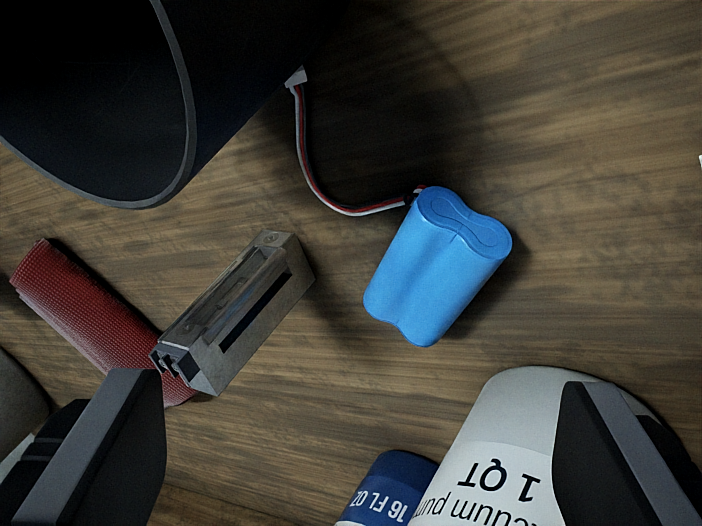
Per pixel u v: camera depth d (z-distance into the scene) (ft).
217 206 1.105
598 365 0.879
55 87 0.743
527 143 0.720
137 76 0.785
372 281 0.931
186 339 0.909
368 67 0.765
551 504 0.767
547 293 0.844
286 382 1.387
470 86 0.711
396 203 0.873
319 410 1.390
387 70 0.754
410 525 0.843
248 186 1.026
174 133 0.729
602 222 0.734
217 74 0.519
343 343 1.173
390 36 0.723
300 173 0.944
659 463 0.299
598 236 0.749
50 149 0.713
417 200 0.792
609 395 0.349
